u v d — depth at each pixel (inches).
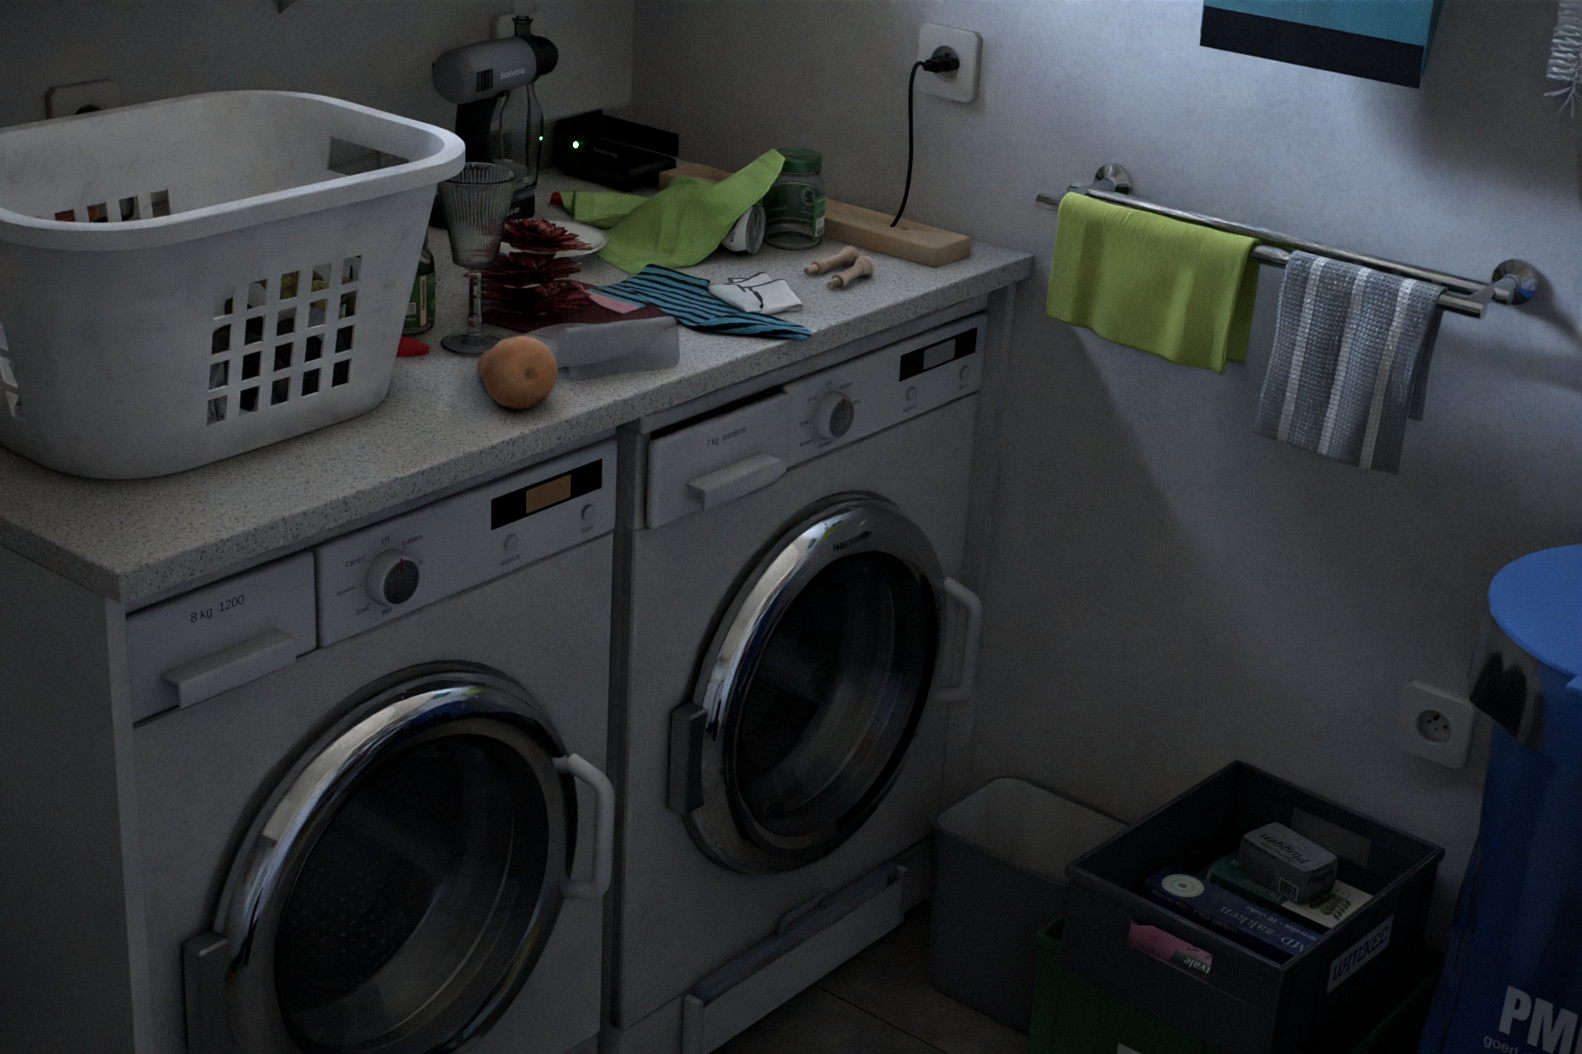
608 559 91.59
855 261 101.90
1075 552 108.93
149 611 73.96
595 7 115.06
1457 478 95.45
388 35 105.07
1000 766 115.50
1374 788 102.05
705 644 97.77
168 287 72.71
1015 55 103.51
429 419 82.59
